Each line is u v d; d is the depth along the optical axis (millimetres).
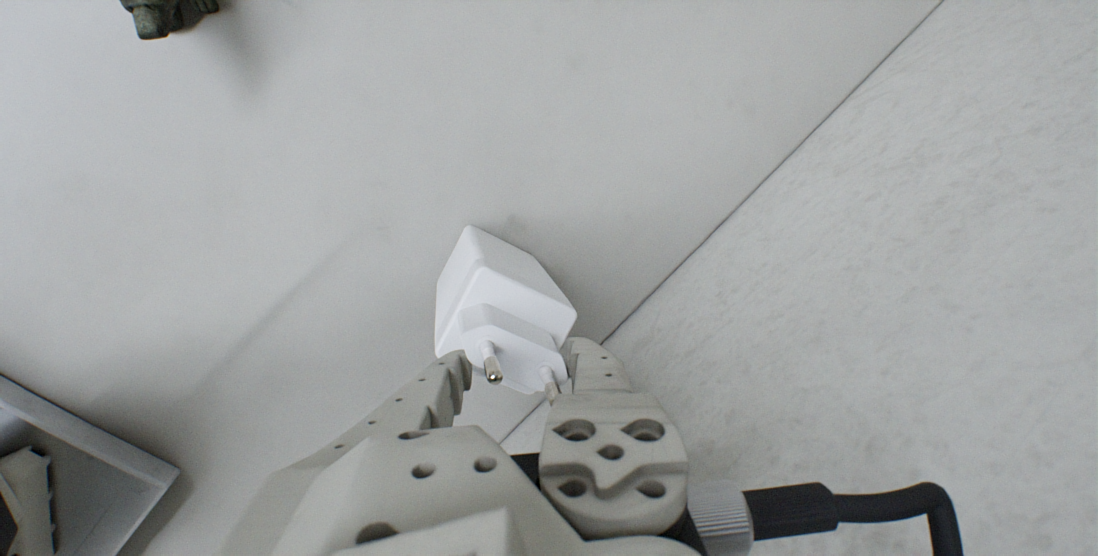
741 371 172
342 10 191
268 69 190
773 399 154
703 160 239
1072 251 121
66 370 197
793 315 173
